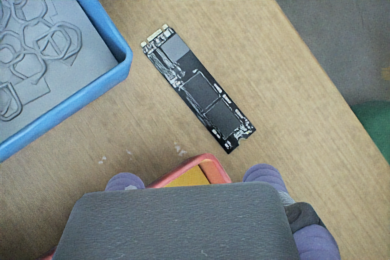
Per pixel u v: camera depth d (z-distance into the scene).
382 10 1.353
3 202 0.331
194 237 0.078
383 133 1.133
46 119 0.293
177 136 0.349
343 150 0.364
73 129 0.341
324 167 0.361
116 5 0.351
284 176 0.357
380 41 1.346
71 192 0.337
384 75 1.339
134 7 0.352
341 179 0.362
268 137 0.357
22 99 0.329
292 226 0.159
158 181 0.310
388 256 0.362
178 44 0.352
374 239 0.362
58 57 0.332
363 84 1.330
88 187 0.339
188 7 0.357
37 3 0.337
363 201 0.363
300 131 0.361
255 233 0.078
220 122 0.352
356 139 0.366
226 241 0.077
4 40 0.332
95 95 0.327
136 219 0.084
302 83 0.363
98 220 0.085
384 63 1.342
